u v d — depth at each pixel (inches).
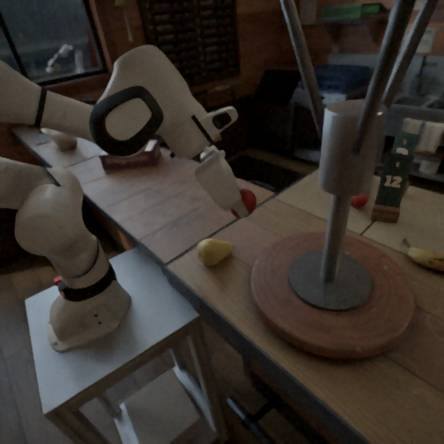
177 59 110.57
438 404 16.76
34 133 76.09
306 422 46.46
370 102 12.94
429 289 23.47
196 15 109.68
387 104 16.29
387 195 30.40
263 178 128.59
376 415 16.69
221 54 123.60
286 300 22.50
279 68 140.93
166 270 28.79
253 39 133.49
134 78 16.69
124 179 46.56
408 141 32.06
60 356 27.05
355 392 17.83
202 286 26.35
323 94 114.01
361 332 19.64
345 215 19.45
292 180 124.68
